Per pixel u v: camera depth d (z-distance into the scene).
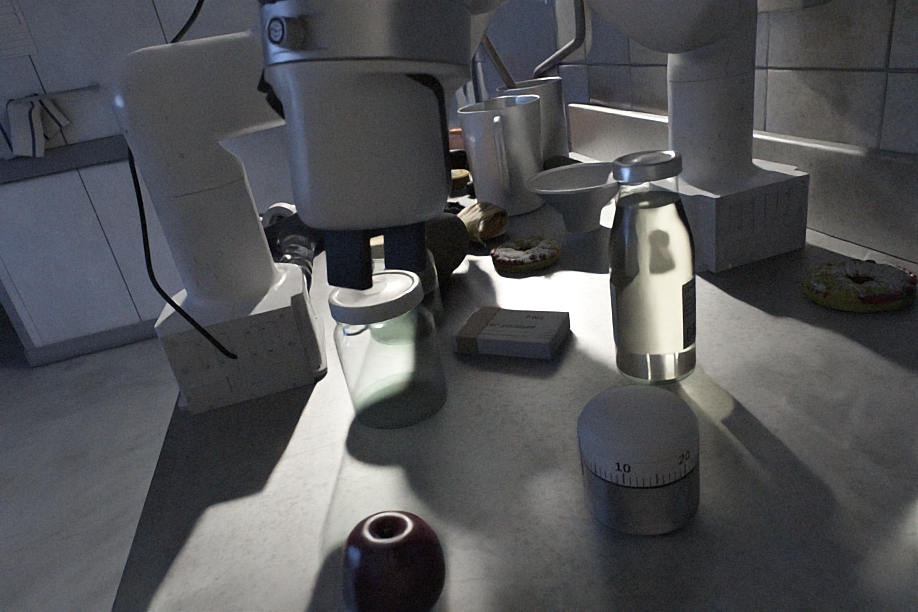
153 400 2.433
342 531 0.370
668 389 0.444
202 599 0.340
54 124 2.576
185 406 0.532
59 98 2.583
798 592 0.284
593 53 1.071
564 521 0.347
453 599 0.313
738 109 0.591
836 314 0.498
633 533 0.327
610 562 0.317
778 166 0.632
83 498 1.921
